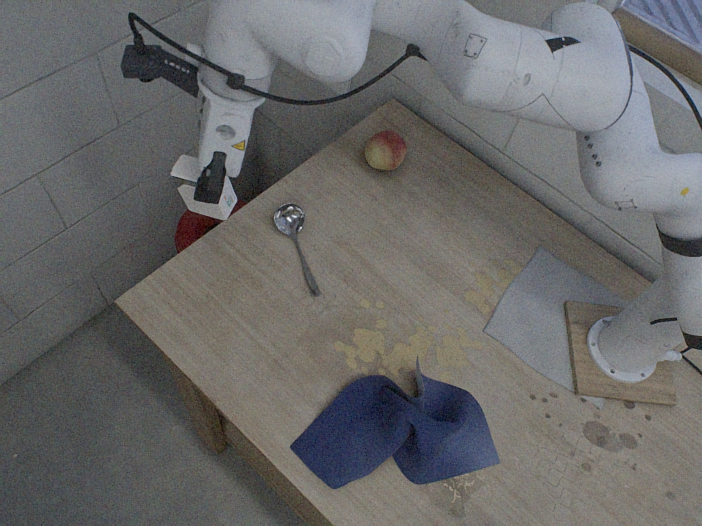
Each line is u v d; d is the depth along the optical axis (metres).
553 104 0.552
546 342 1.051
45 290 1.621
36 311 1.649
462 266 1.117
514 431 0.959
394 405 0.899
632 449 0.966
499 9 1.036
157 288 1.018
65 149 1.359
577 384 1.000
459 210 1.188
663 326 0.877
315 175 1.191
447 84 0.590
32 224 1.429
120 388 1.773
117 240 1.726
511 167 1.247
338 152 1.231
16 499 1.582
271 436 0.909
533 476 0.924
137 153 1.554
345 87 1.461
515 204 1.214
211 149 0.636
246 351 0.977
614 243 1.180
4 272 1.459
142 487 1.636
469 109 1.228
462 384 0.991
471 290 1.091
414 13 0.596
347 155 1.230
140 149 1.553
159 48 0.596
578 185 1.153
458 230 1.161
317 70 0.535
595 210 1.162
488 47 0.530
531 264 1.137
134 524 1.585
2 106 1.166
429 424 0.872
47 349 1.803
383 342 1.014
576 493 0.918
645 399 0.999
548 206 1.242
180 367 0.949
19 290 1.541
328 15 0.506
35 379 1.756
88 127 1.370
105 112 1.380
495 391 0.992
